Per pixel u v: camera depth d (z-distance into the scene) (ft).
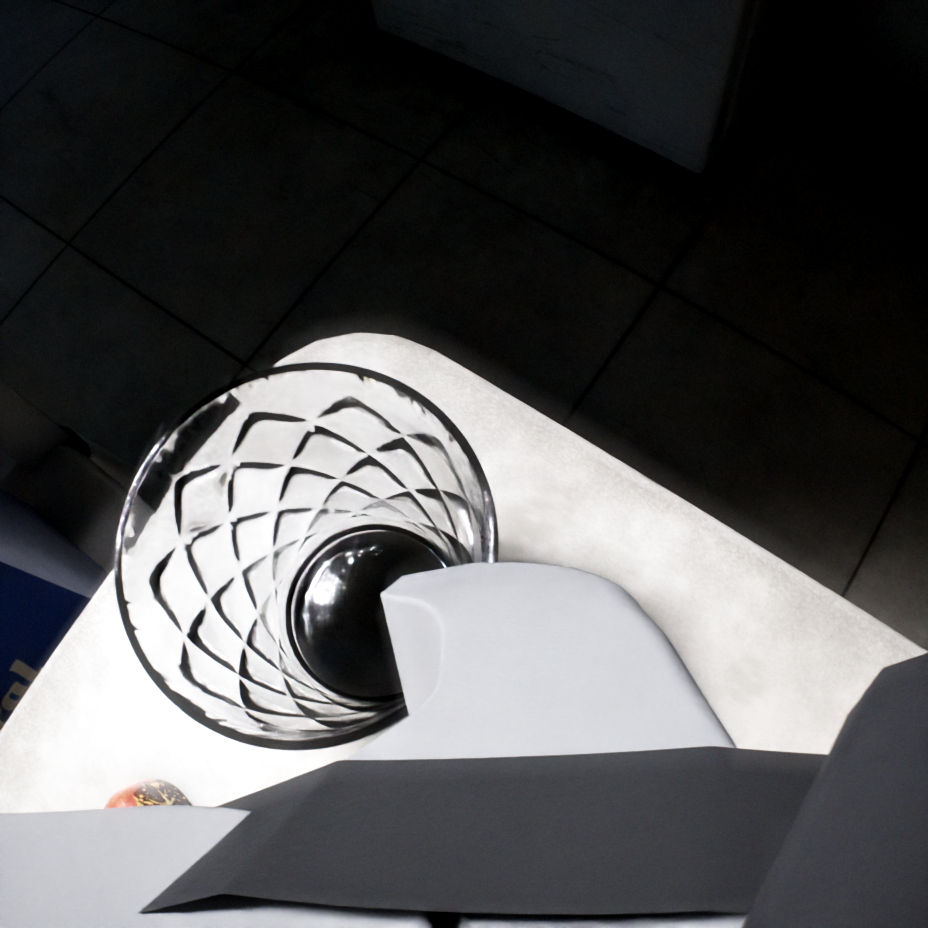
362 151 4.005
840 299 3.533
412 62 4.193
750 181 3.777
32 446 1.927
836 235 3.646
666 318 3.563
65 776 0.850
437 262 3.746
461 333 3.614
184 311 3.774
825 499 3.238
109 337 3.765
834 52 4.044
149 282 3.850
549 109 4.008
